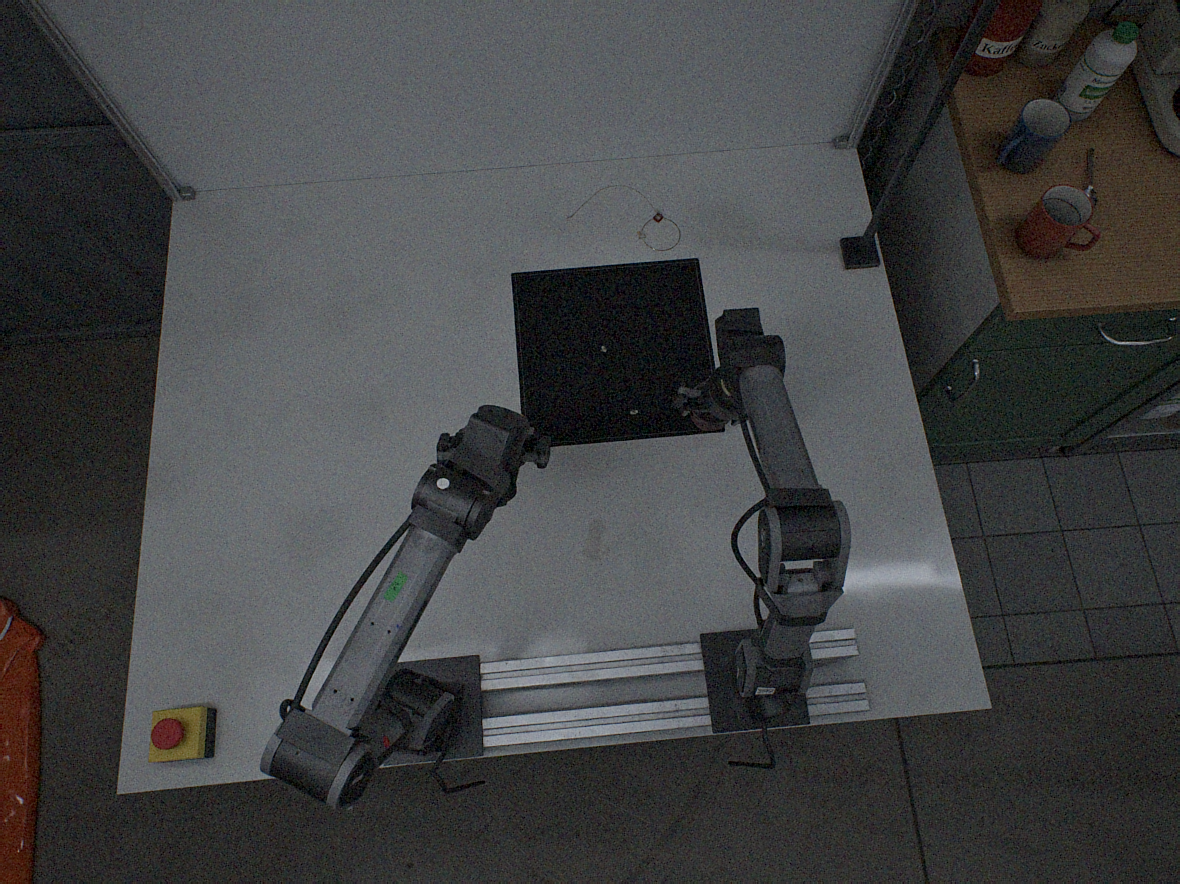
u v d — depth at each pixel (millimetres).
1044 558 2137
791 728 2000
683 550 1310
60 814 1944
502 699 1235
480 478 877
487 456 888
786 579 891
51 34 1185
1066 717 2007
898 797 1948
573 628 1270
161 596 1289
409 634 822
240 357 1427
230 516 1332
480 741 1172
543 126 1464
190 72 1287
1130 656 2056
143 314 2281
